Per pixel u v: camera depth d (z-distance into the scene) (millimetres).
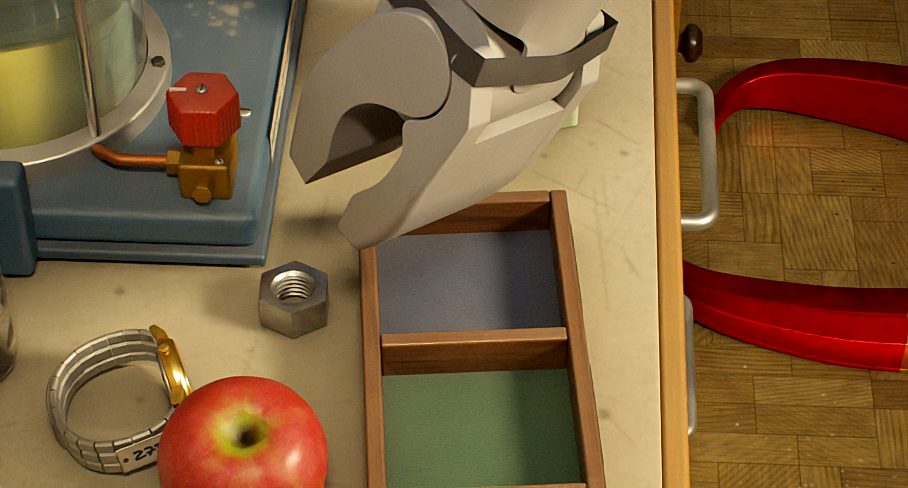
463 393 1010
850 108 2501
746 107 2521
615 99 1170
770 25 2655
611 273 1076
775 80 2502
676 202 1113
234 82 1132
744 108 2521
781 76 2498
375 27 911
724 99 2486
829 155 2487
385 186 934
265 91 1127
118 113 1094
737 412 2212
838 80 2482
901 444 2182
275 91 1132
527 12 878
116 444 968
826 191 2445
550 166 1132
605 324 1052
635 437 1001
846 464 2163
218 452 914
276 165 1117
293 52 1181
